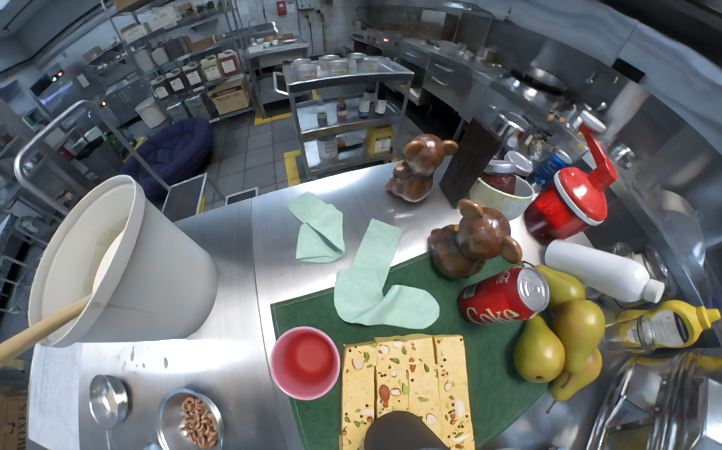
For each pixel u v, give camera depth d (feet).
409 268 0.908
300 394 0.466
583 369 0.359
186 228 1.070
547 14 2.459
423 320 0.753
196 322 0.691
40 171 2.634
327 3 9.513
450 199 1.139
